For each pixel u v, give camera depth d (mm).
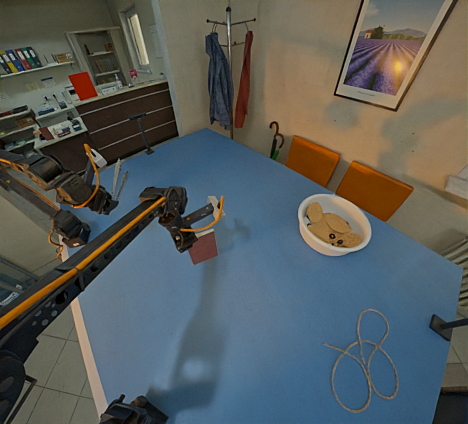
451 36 687
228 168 1186
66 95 3404
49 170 422
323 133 1452
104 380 470
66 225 696
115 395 446
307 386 451
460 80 736
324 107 1330
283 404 428
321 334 539
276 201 966
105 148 2726
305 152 1582
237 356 513
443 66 755
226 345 535
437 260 679
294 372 476
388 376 447
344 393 433
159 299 641
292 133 1687
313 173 1605
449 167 926
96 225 896
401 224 1302
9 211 1183
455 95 773
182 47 1392
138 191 1069
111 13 3084
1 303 1229
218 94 1446
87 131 2482
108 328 569
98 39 3228
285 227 848
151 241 820
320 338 532
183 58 1450
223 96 1500
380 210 1279
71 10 2756
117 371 486
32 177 408
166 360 508
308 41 1152
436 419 477
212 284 678
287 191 1017
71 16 2800
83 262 203
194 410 426
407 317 547
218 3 1352
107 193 547
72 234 758
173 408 429
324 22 1022
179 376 480
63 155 2426
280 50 1331
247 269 715
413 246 734
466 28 644
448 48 713
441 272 642
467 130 799
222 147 1382
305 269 700
